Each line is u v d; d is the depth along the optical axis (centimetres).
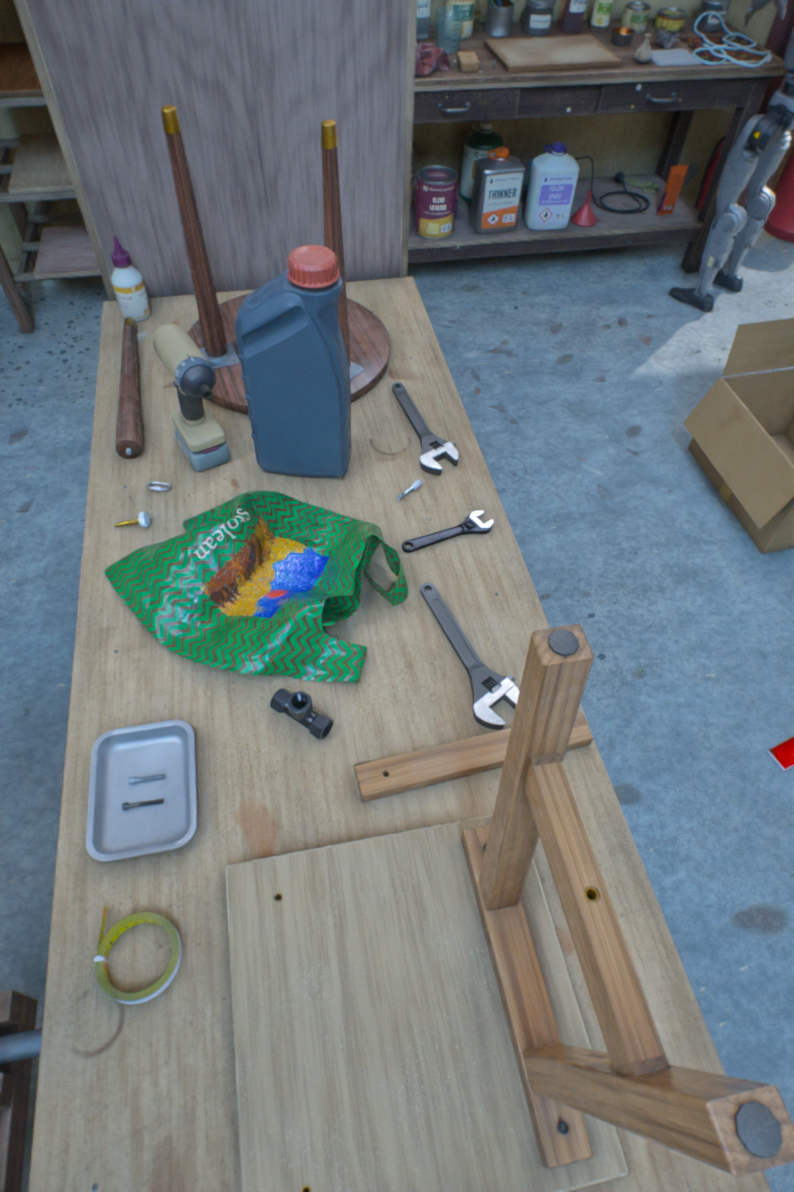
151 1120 67.4
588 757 90.8
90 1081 69.1
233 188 138.6
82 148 128.4
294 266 92.3
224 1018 72.6
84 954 75.8
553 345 288.4
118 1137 66.6
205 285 122.5
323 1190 62.9
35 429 250.0
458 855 80.6
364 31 123.0
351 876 78.9
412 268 321.1
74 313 293.0
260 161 135.8
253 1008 71.1
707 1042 72.4
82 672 96.2
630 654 200.3
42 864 162.1
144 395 131.5
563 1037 70.3
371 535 106.7
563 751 53.8
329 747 90.6
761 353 226.8
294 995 71.9
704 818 172.6
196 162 133.8
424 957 74.3
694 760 181.6
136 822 84.1
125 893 79.5
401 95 131.7
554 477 242.4
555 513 232.3
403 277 159.8
